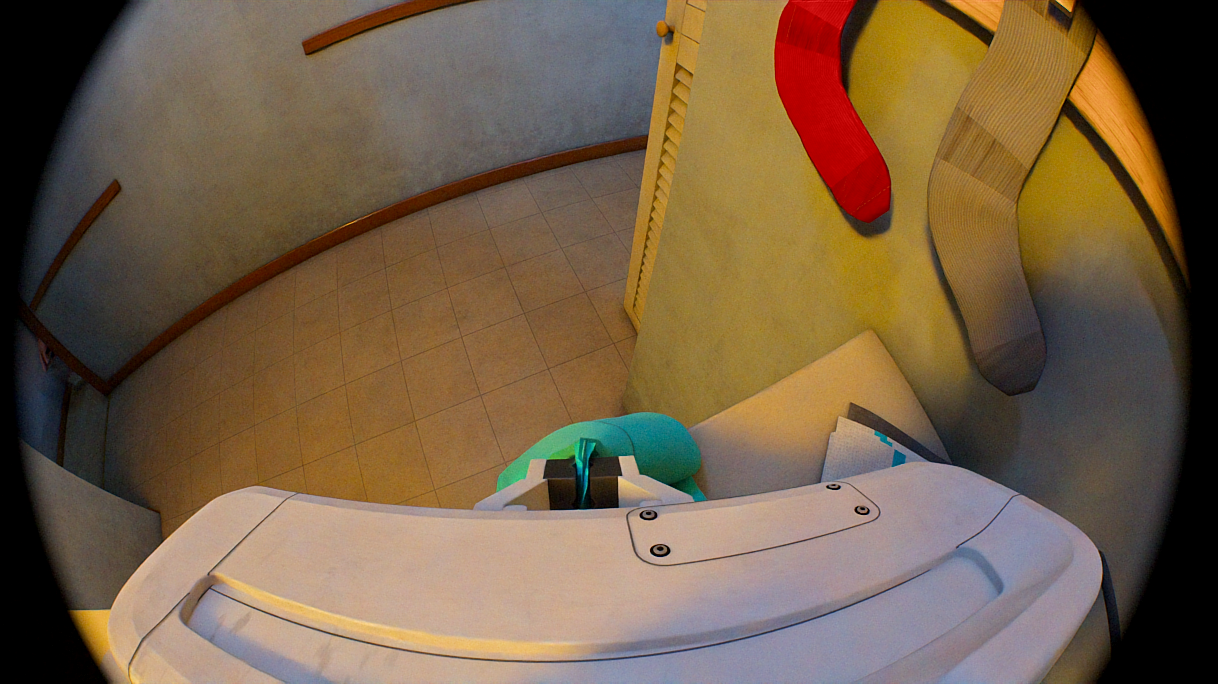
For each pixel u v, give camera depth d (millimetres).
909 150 202
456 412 1189
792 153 312
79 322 638
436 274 1442
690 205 507
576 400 1230
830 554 57
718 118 381
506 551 64
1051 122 78
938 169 166
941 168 163
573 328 1352
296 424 1119
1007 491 52
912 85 171
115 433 920
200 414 1077
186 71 506
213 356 1209
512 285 1428
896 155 214
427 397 1206
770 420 254
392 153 1325
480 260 1480
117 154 457
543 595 54
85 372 777
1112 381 87
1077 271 105
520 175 1720
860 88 213
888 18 154
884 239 258
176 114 591
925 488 69
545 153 1688
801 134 261
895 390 269
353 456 1091
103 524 443
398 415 1170
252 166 988
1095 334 99
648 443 176
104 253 635
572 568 60
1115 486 78
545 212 1620
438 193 1590
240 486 979
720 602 50
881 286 278
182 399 1093
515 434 1168
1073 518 116
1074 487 119
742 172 387
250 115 832
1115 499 76
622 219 1618
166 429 1012
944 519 56
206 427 1057
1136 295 59
